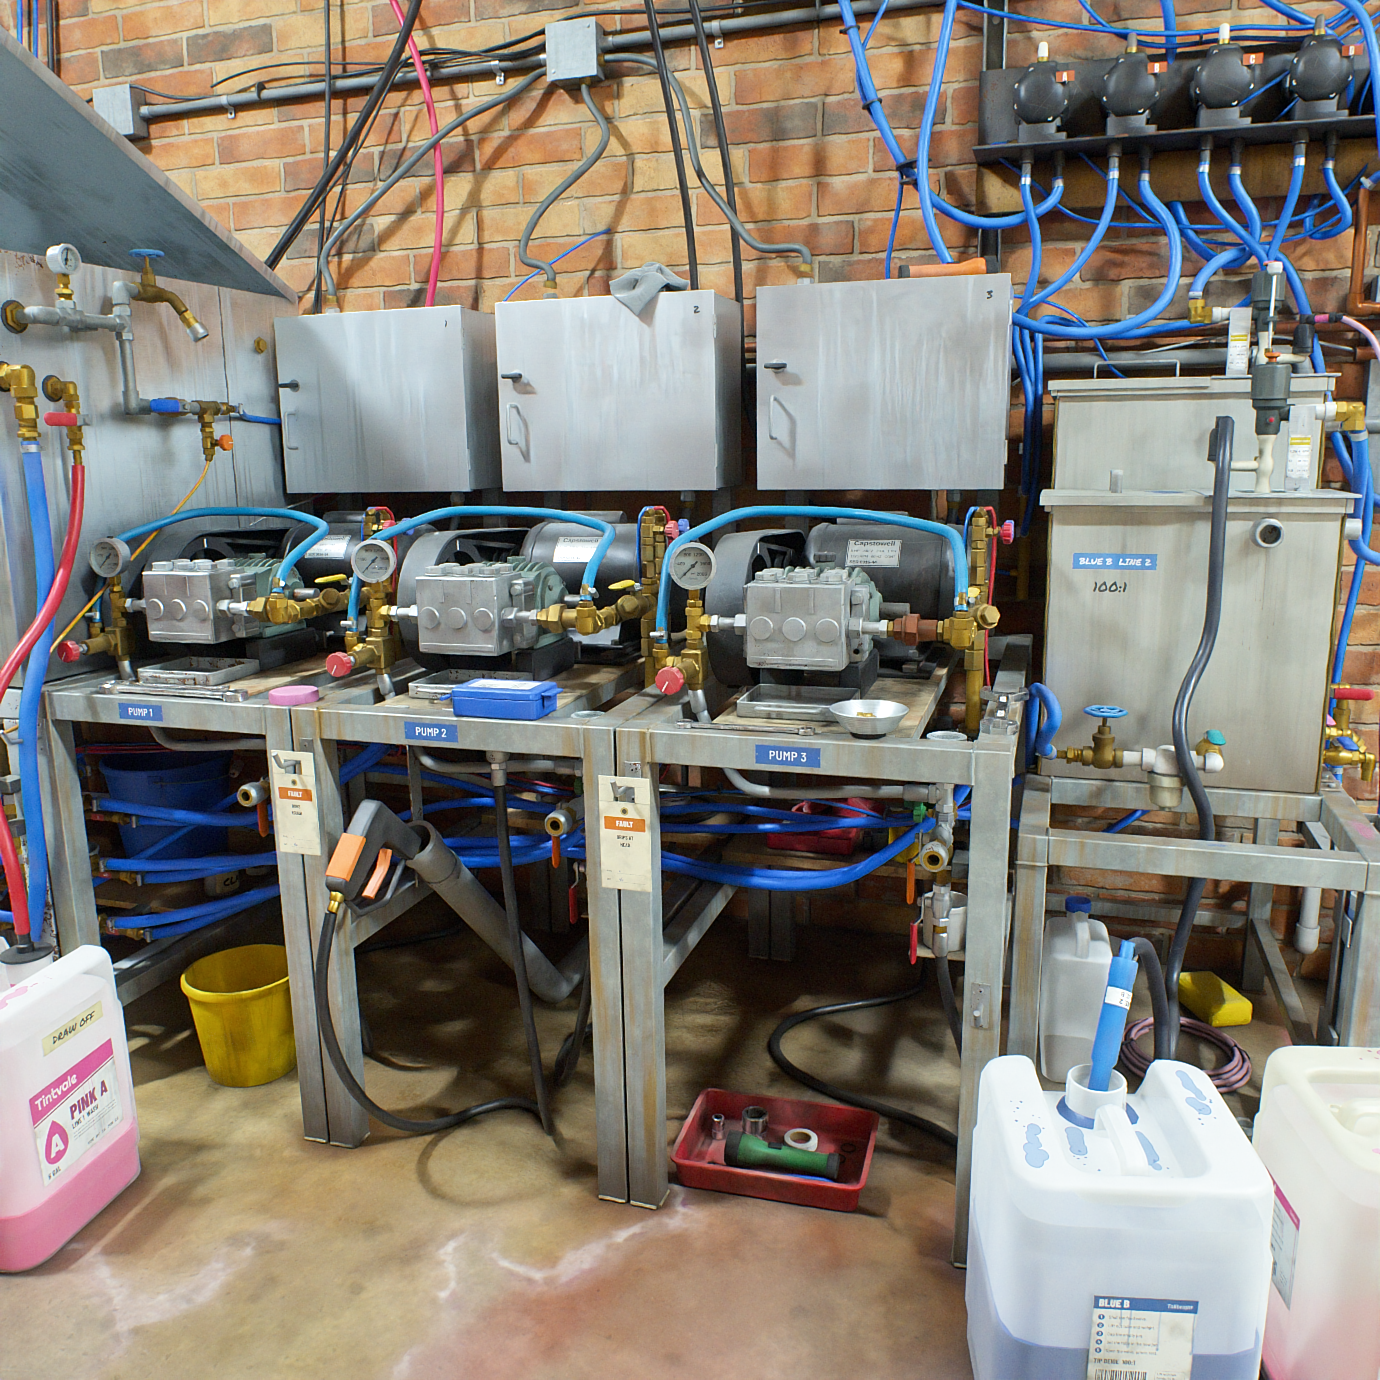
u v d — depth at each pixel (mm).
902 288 1979
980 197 2180
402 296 2655
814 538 1901
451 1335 1435
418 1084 2015
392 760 2914
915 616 1526
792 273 2375
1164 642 1732
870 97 2148
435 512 1911
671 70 2368
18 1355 1403
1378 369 2050
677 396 2139
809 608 1551
